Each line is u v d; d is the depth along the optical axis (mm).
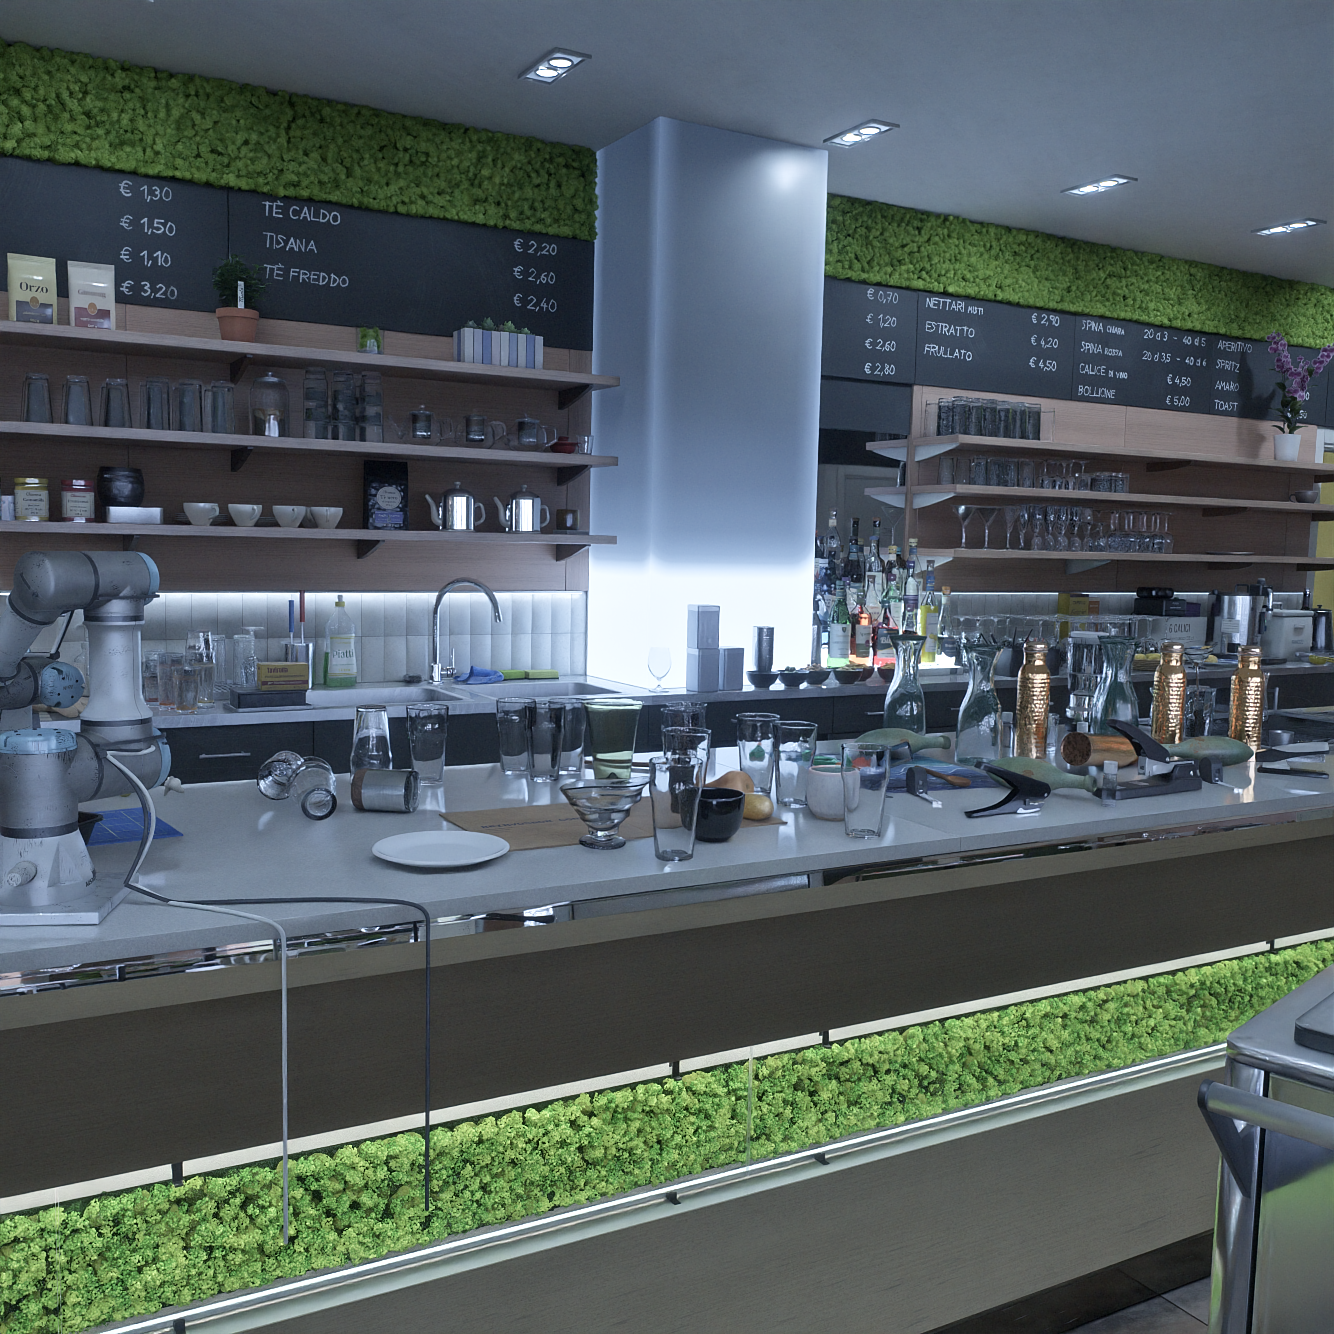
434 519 4117
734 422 4273
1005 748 3121
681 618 4246
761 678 4266
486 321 4119
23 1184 1640
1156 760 2574
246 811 2225
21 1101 1604
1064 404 5604
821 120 4047
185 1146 1733
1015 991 2474
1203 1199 2679
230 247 3875
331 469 4090
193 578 3919
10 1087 1589
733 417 4269
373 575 4189
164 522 3863
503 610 4432
